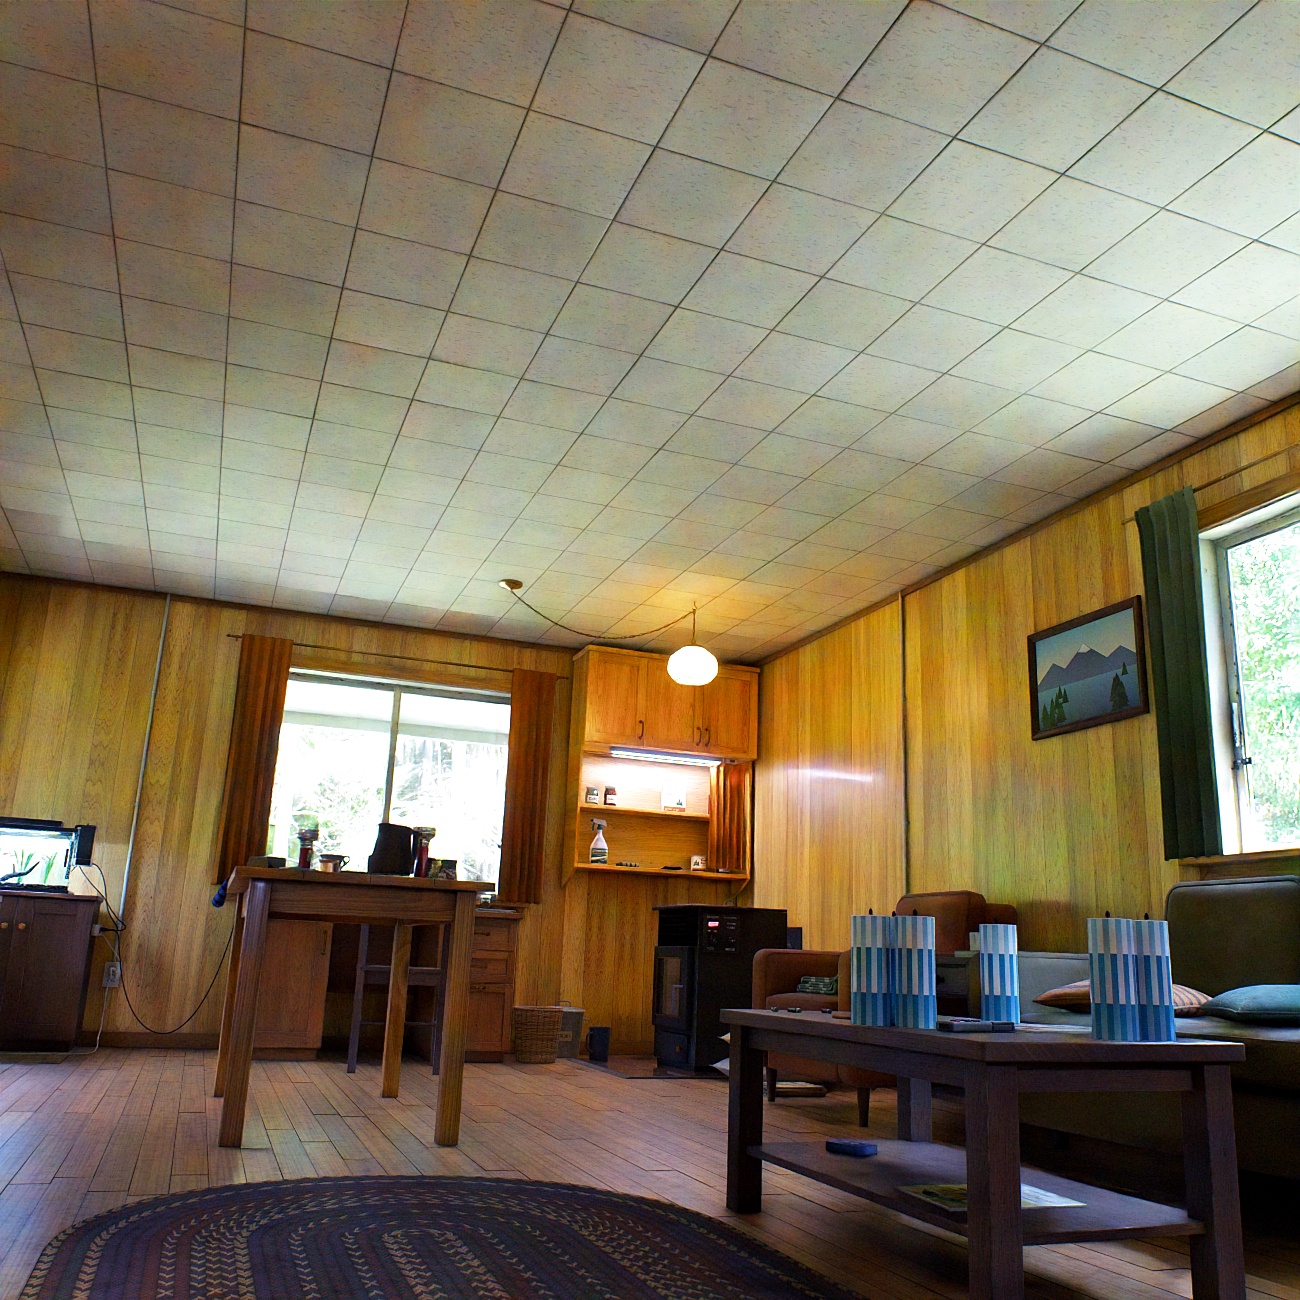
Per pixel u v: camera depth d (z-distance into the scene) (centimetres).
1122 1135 280.6
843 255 304.6
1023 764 469.2
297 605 638.0
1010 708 481.7
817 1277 199.0
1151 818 400.8
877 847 564.3
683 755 689.0
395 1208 239.2
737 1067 260.2
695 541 516.8
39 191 290.0
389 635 665.4
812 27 230.1
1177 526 396.3
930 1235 237.2
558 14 229.5
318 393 392.7
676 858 696.7
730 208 287.2
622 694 676.7
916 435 405.6
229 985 412.9
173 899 593.0
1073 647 449.2
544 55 240.3
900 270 309.9
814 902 615.5
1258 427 378.3
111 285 331.4
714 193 281.8
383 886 336.8
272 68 246.4
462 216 294.6
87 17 233.8
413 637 670.3
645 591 589.5
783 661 687.4
